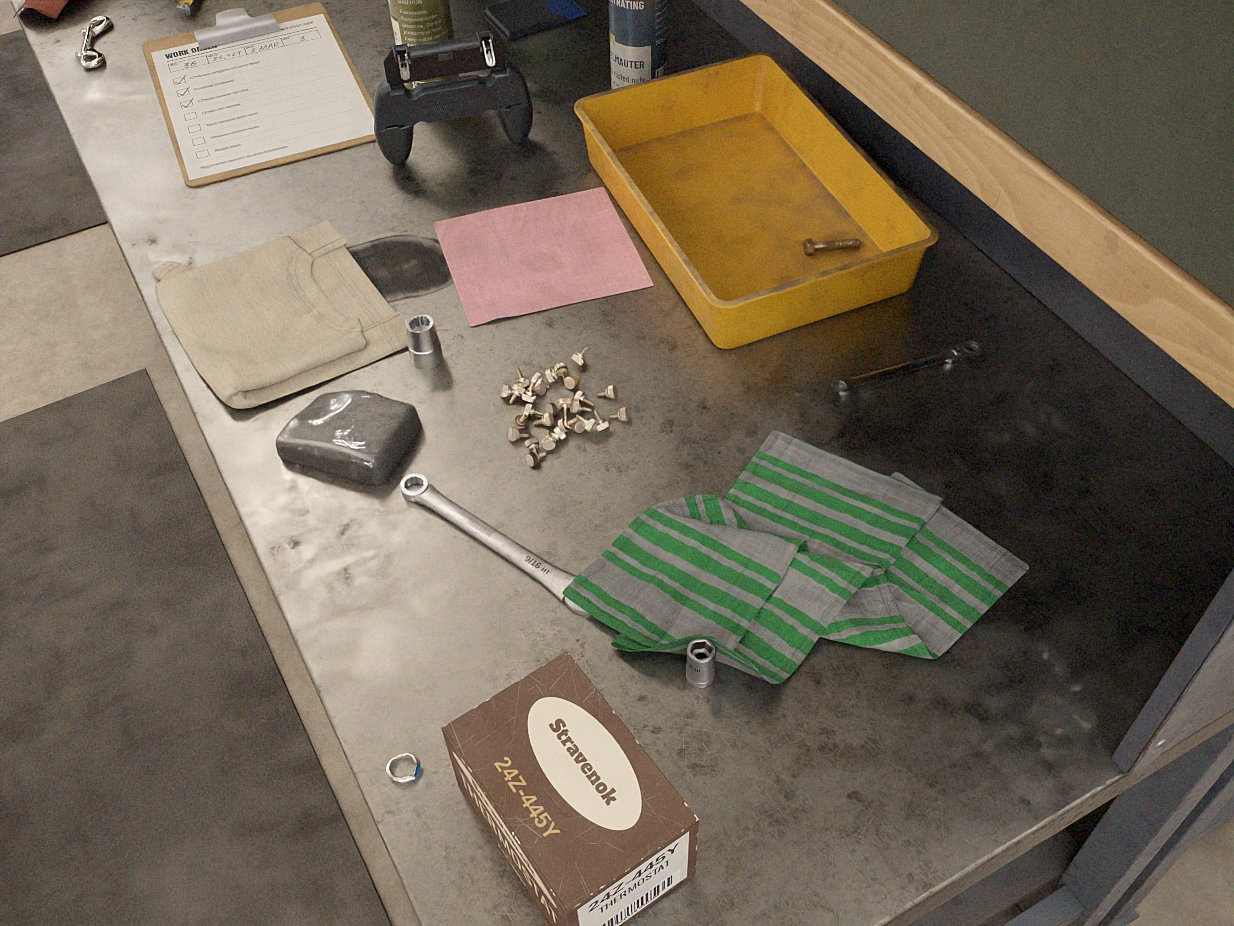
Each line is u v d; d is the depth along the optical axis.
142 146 1.364
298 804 1.767
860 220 1.241
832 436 1.065
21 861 1.721
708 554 0.973
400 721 0.896
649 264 1.217
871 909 0.800
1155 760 0.872
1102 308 1.096
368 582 0.976
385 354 1.138
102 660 1.931
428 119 1.290
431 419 1.088
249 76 1.443
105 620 1.979
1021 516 1.004
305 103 1.404
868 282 1.140
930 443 1.057
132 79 1.452
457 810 0.850
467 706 0.902
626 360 1.131
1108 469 1.034
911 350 1.131
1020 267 1.175
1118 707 0.890
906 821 0.838
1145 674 0.907
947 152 0.727
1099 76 0.602
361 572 0.982
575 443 1.066
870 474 1.034
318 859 1.713
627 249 1.229
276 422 1.090
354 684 0.916
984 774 0.859
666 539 0.989
